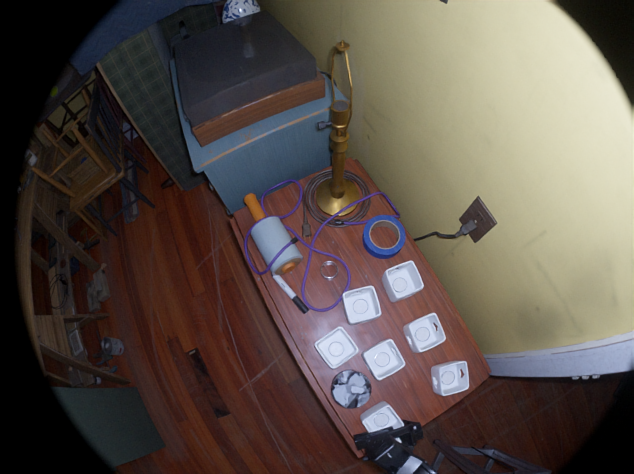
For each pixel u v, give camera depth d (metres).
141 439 0.973
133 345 1.352
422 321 0.731
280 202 0.853
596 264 0.326
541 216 0.423
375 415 0.639
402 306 0.750
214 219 1.647
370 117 0.837
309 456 1.187
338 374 0.659
